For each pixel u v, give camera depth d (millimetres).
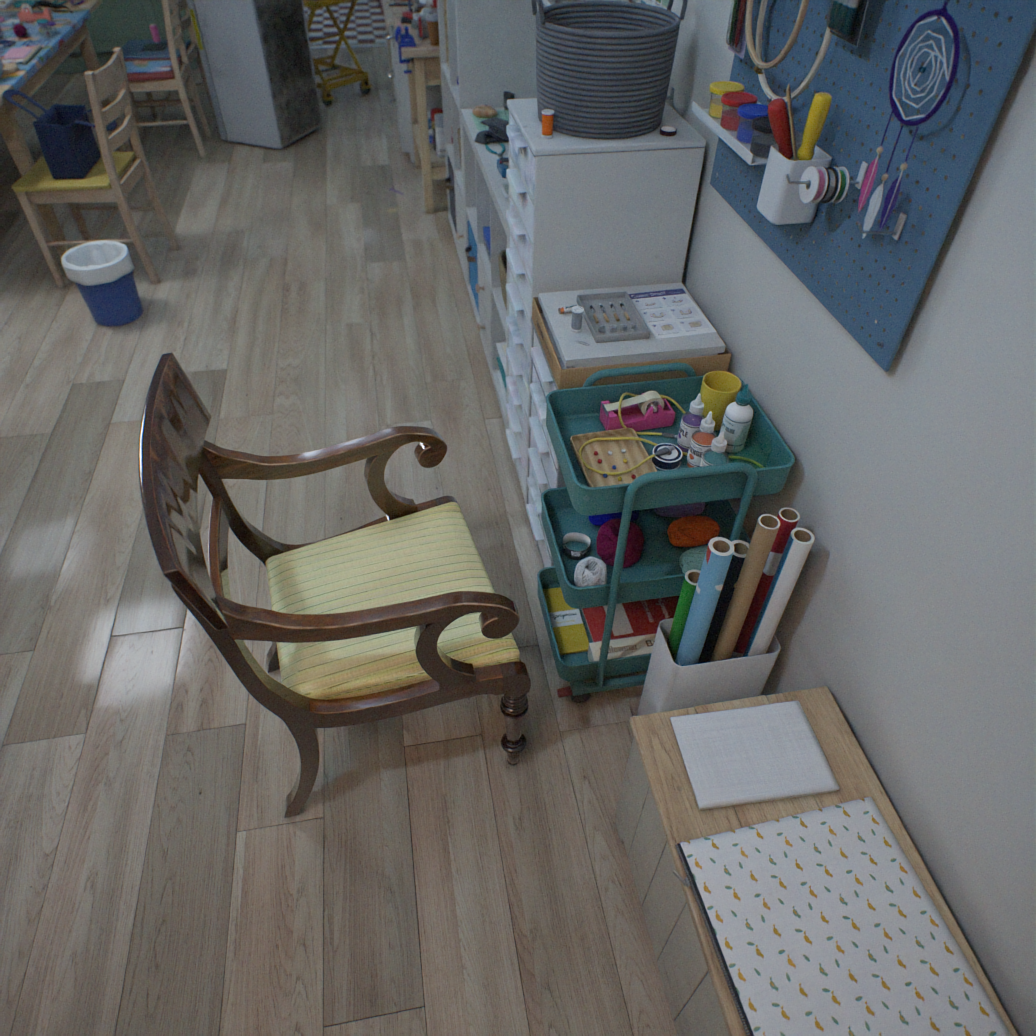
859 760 1329
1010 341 947
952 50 906
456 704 1895
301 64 4604
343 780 1748
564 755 1801
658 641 1622
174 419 1334
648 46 1560
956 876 1168
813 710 1400
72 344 3058
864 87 1127
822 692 1428
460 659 1490
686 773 1307
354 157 4594
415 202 4122
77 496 2419
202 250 3674
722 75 1623
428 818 1688
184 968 1469
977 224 977
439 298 3368
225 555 1468
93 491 2437
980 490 1026
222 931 1517
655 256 1868
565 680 1814
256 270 3534
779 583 1428
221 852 1628
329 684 1446
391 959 1485
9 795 1712
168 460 1250
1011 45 865
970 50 924
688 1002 1267
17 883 1577
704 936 1123
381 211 4031
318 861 1617
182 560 1075
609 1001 1439
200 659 1981
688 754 1326
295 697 1405
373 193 4203
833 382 1343
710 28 1653
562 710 1887
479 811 1701
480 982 1459
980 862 1111
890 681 1279
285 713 1402
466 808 1705
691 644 1509
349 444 1607
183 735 1824
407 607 1293
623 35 1531
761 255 1547
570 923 1536
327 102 5272
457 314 3270
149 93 4973
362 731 1838
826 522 1420
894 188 1037
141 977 1457
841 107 1188
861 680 1365
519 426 2335
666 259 1879
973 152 937
